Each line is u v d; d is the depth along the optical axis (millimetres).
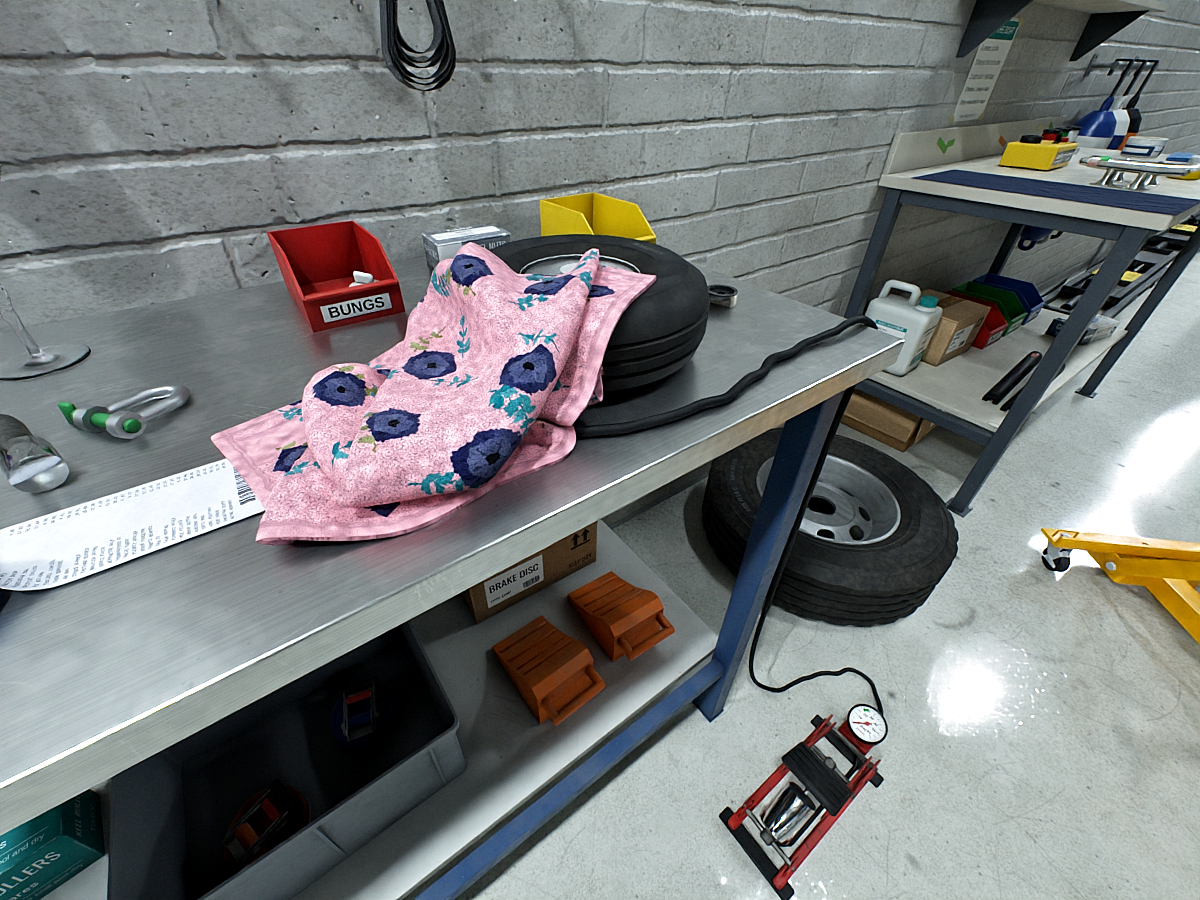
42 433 395
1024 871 863
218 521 316
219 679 236
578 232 710
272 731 838
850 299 1616
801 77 1059
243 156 599
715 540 1387
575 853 881
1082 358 1776
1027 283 2062
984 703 1092
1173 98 2720
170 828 695
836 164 1277
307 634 255
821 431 606
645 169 944
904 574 1149
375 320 575
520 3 688
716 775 980
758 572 764
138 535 306
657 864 869
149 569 287
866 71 1169
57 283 560
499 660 942
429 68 664
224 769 792
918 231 1732
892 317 1600
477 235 691
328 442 323
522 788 775
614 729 853
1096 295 1144
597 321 374
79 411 385
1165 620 1259
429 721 851
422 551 299
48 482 338
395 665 931
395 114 667
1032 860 875
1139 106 2452
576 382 377
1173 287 3216
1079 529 1509
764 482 1475
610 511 363
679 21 837
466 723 852
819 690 1115
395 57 585
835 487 1467
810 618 1233
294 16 565
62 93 496
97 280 578
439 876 856
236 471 356
